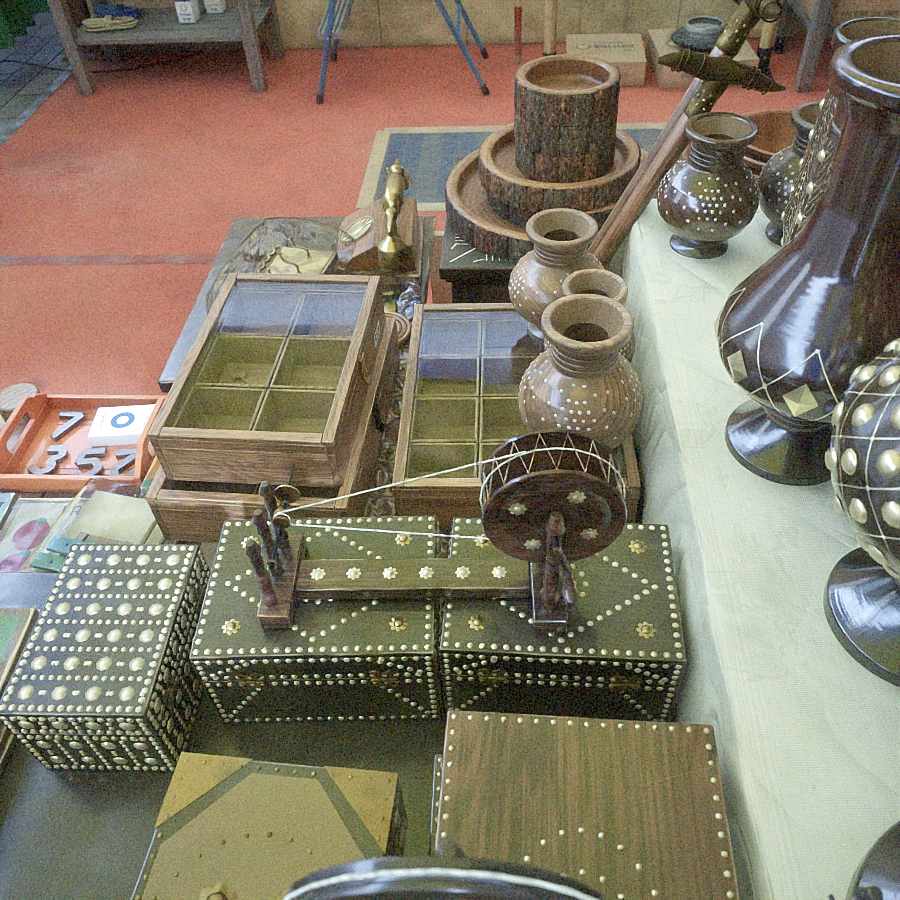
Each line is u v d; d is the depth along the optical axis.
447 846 0.343
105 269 2.304
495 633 0.662
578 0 3.269
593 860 0.488
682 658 0.640
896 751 0.542
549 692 0.689
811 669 0.586
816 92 2.941
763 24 3.296
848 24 0.723
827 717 0.559
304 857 0.496
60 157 2.821
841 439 0.499
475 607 0.681
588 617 0.669
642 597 0.681
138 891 0.487
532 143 1.206
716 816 0.503
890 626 0.577
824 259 0.582
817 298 0.590
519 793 0.518
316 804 0.518
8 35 3.017
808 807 0.520
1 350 2.058
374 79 3.194
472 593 0.679
